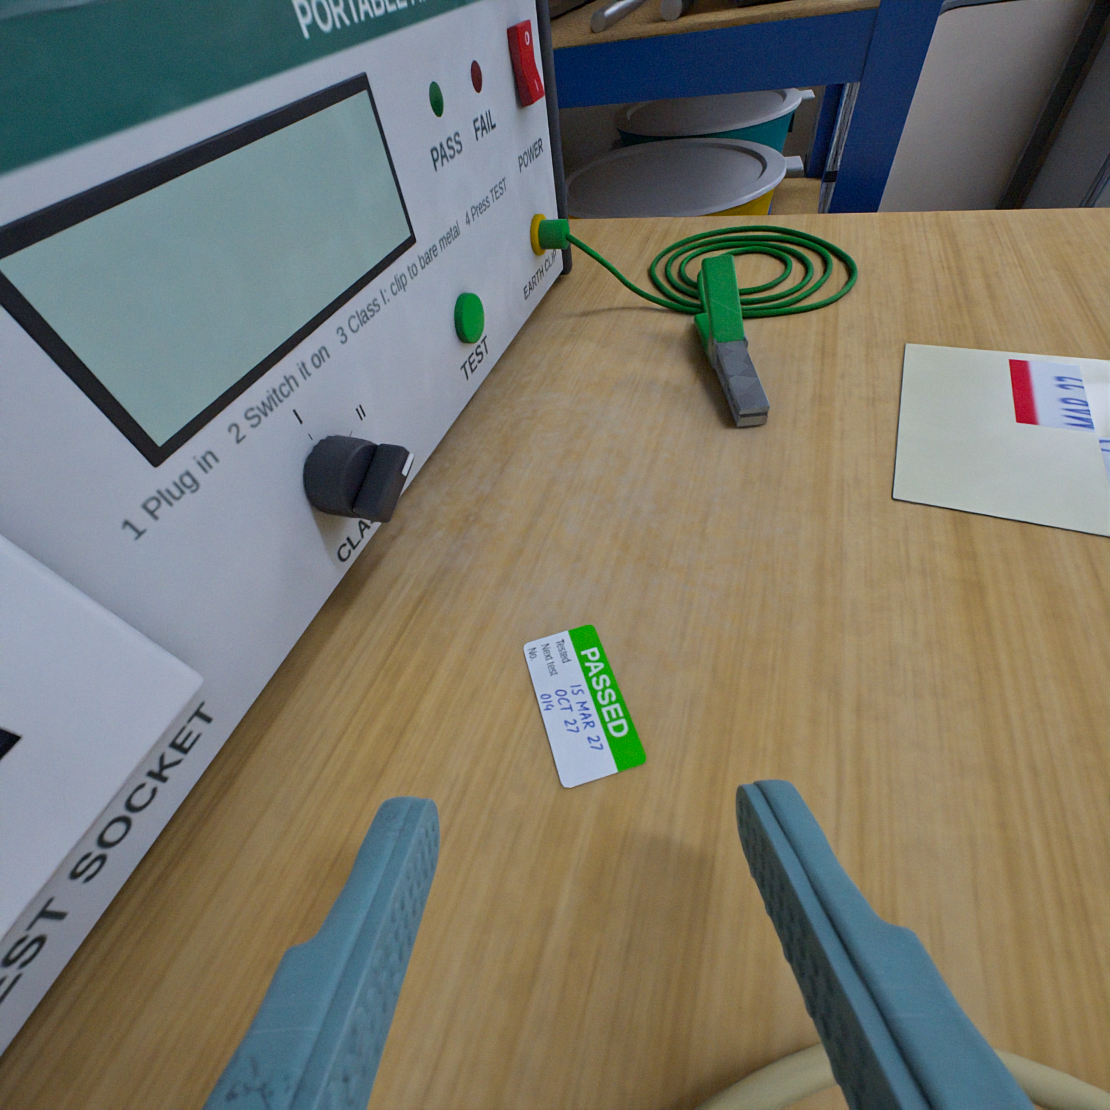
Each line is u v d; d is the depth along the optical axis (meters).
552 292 0.352
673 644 0.174
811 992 0.079
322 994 0.074
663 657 0.171
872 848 0.131
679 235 0.385
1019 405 0.223
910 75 0.339
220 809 0.159
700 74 0.373
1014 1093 0.058
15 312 0.097
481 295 0.254
